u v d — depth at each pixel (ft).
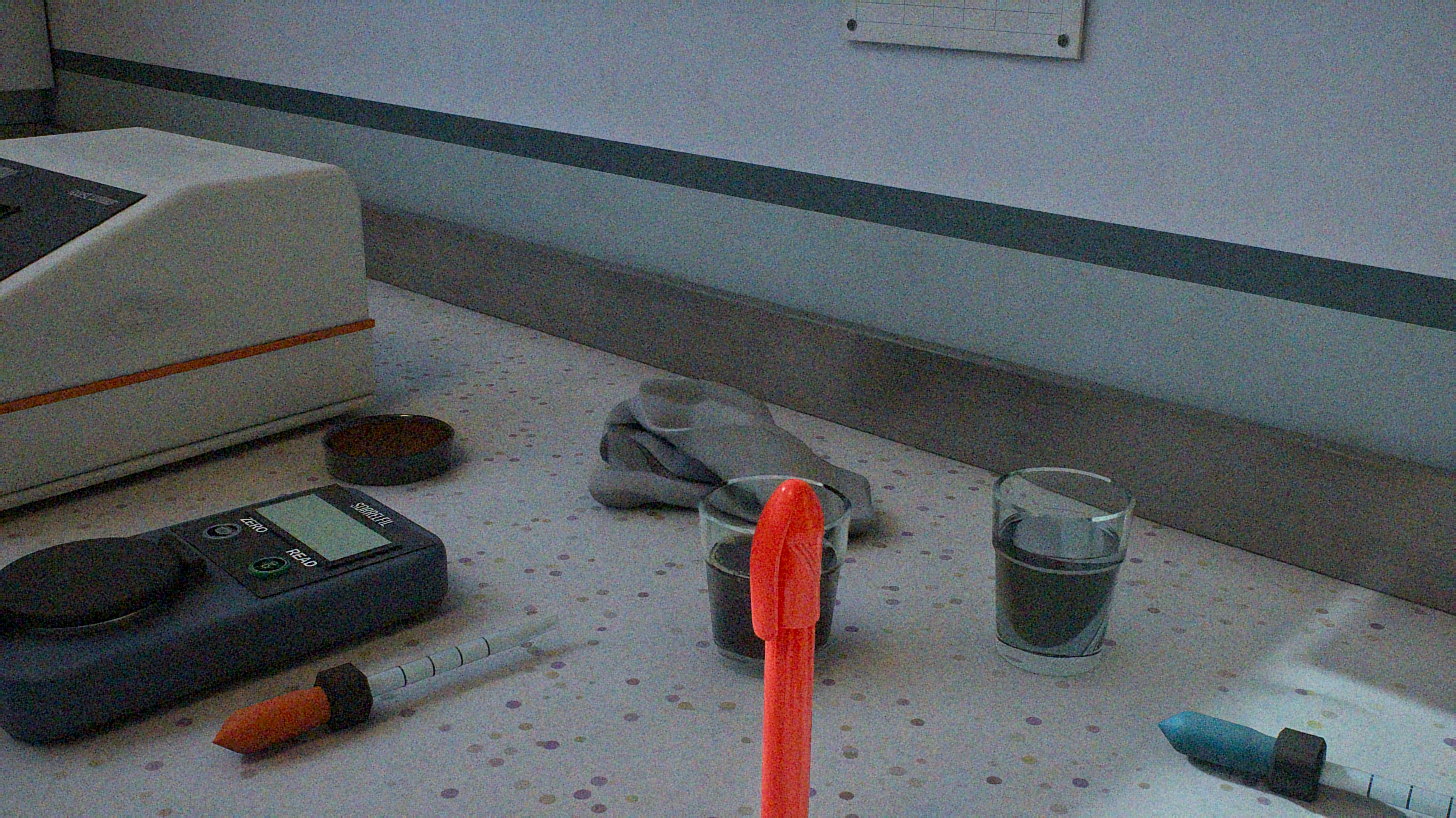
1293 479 2.117
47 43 4.933
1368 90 1.968
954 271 2.520
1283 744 1.561
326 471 2.453
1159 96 2.182
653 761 1.619
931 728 1.696
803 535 1.205
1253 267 2.139
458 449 2.566
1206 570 2.131
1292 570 2.136
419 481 2.416
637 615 1.961
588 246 3.200
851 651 1.874
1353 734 1.699
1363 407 2.072
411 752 1.629
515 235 3.377
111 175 2.448
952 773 1.606
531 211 3.314
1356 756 1.654
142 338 2.325
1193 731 1.612
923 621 1.958
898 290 2.617
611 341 3.141
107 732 1.658
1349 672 1.842
